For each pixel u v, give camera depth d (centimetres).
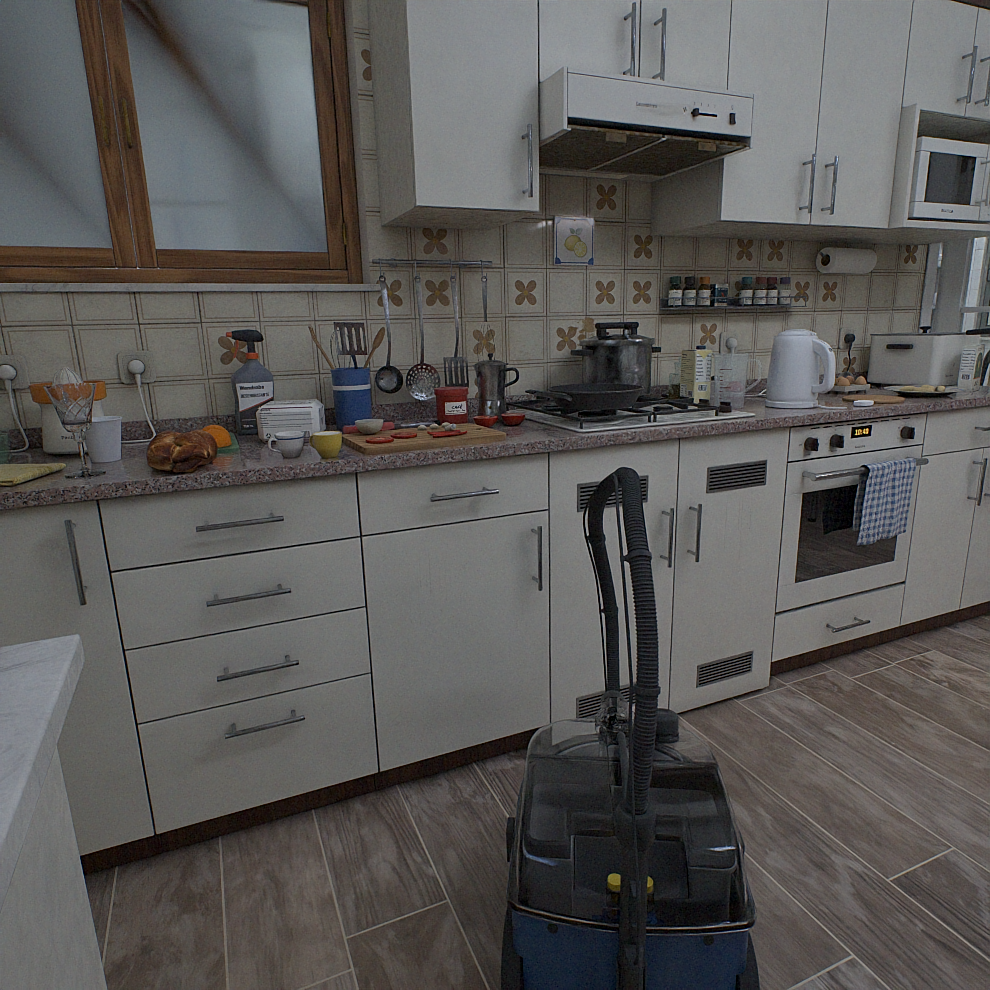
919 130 247.5
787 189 208.3
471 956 129.8
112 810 143.8
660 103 171.9
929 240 266.8
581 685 187.9
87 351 173.6
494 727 179.0
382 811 169.5
